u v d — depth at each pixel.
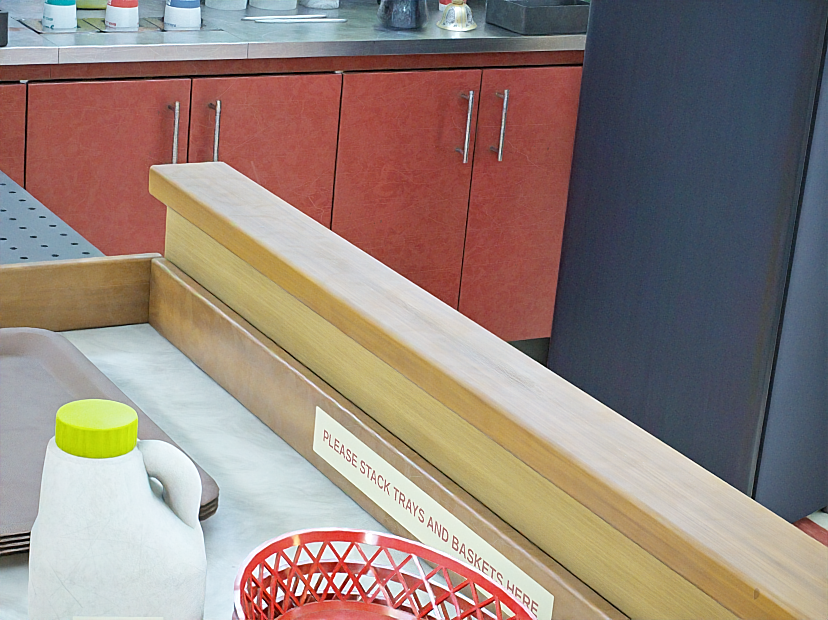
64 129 4.052
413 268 4.596
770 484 3.983
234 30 4.290
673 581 1.269
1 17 3.902
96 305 1.921
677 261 3.884
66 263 1.893
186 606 1.112
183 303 1.871
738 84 3.720
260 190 1.864
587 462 1.312
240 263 1.804
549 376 1.460
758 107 3.705
